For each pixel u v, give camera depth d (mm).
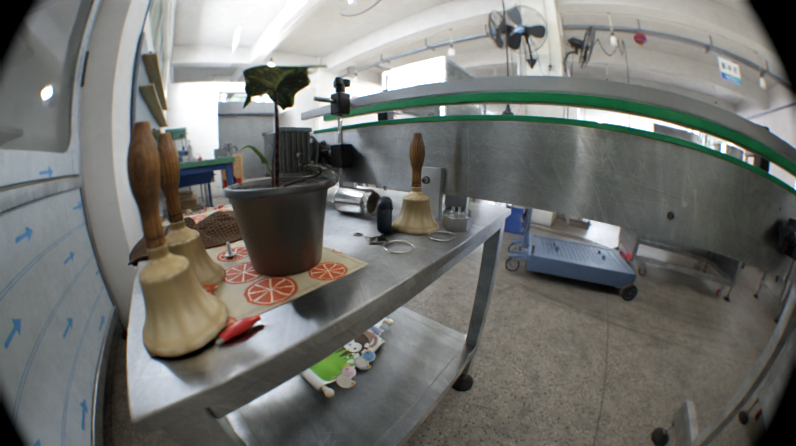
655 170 213
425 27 3386
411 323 817
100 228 650
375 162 553
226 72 5292
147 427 65
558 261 1379
